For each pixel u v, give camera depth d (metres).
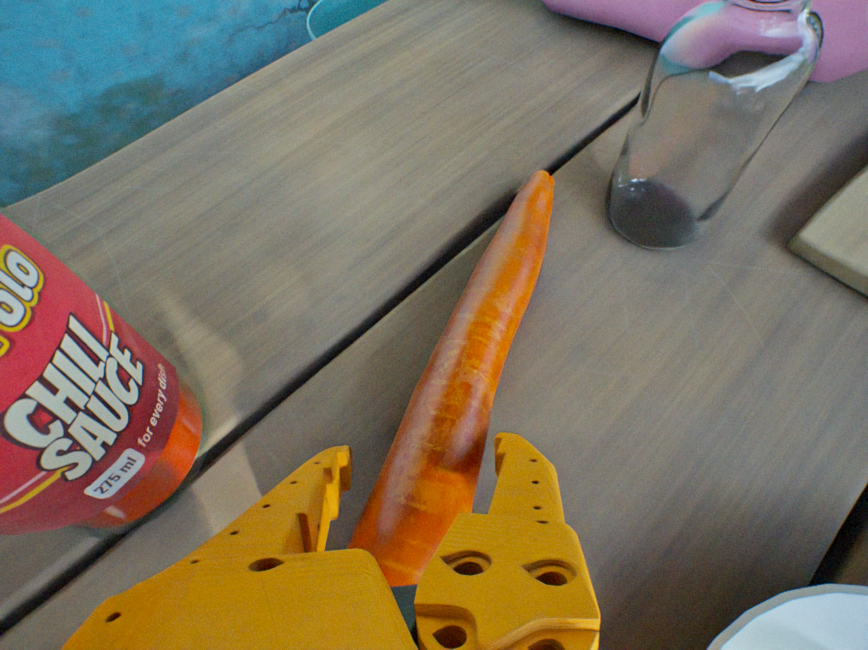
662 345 0.166
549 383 0.160
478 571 0.062
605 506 0.142
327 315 0.173
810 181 0.201
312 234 0.190
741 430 0.151
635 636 0.126
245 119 0.223
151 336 0.170
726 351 0.164
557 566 0.060
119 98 0.784
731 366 0.162
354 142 0.214
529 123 0.218
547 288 0.177
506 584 0.055
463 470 0.125
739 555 0.134
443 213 0.195
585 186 0.200
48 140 0.755
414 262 0.183
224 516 0.142
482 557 0.062
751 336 0.167
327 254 0.186
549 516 0.091
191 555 0.084
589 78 0.234
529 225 0.169
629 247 0.185
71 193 0.203
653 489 0.144
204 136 0.218
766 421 0.153
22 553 0.138
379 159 0.209
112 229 0.194
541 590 0.054
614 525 0.139
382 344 0.167
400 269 0.182
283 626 0.051
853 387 0.157
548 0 0.242
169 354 0.167
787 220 0.191
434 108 0.224
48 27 0.693
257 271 0.182
